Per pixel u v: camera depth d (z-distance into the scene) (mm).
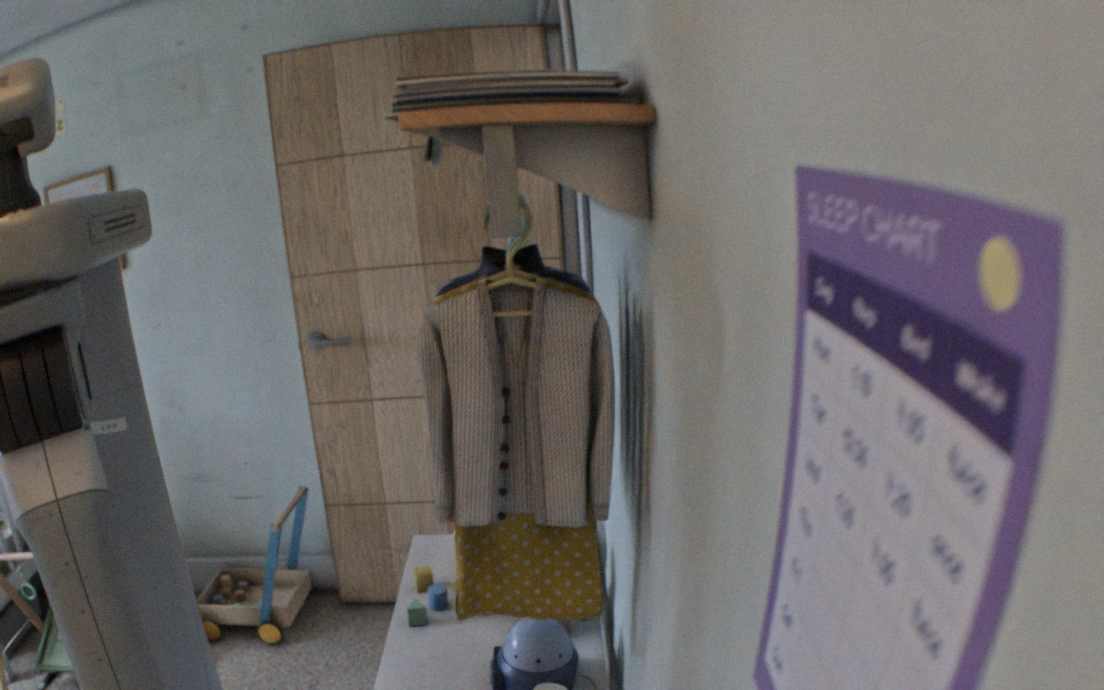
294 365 2581
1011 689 154
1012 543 155
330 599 2965
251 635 2801
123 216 725
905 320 208
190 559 3047
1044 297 123
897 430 227
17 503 695
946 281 174
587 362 807
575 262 2207
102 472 747
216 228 2344
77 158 2223
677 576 698
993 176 131
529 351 813
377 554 2786
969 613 181
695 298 542
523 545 1019
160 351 2601
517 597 1058
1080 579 122
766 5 254
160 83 2067
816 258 283
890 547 240
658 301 706
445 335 815
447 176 2070
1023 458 146
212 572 3058
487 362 827
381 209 2147
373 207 2146
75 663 768
